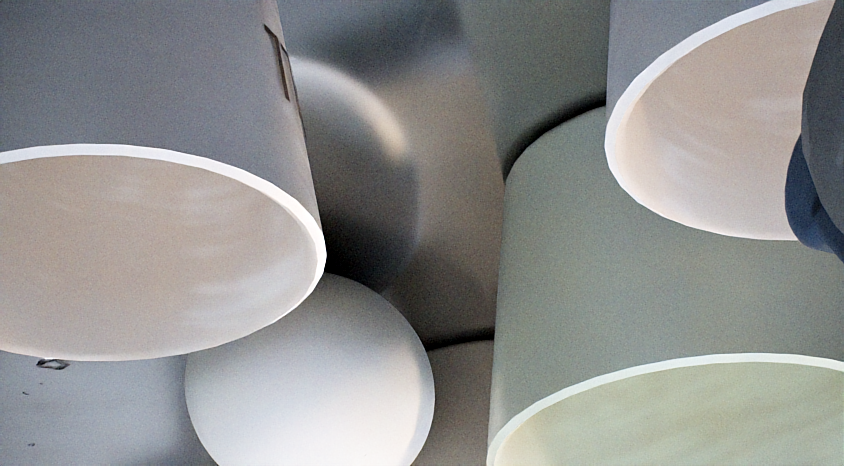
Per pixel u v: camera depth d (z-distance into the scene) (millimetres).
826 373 367
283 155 280
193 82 273
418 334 420
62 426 448
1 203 315
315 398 363
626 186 278
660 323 318
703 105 296
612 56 269
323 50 329
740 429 376
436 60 334
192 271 317
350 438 368
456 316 414
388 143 355
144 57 272
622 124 265
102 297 317
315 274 294
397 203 373
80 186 323
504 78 339
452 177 366
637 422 378
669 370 382
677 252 325
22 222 316
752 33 304
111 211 322
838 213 55
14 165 318
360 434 369
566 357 324
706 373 381
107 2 277
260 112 280
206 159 267
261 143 276
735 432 376
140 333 315
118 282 318
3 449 457
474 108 347
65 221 320
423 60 333
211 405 368
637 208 332
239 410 364
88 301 316
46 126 264
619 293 324
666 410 380
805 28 304
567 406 373
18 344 310
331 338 366
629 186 278
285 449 365
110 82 269
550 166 347
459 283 401
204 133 269
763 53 303
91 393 435
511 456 354
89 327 315
